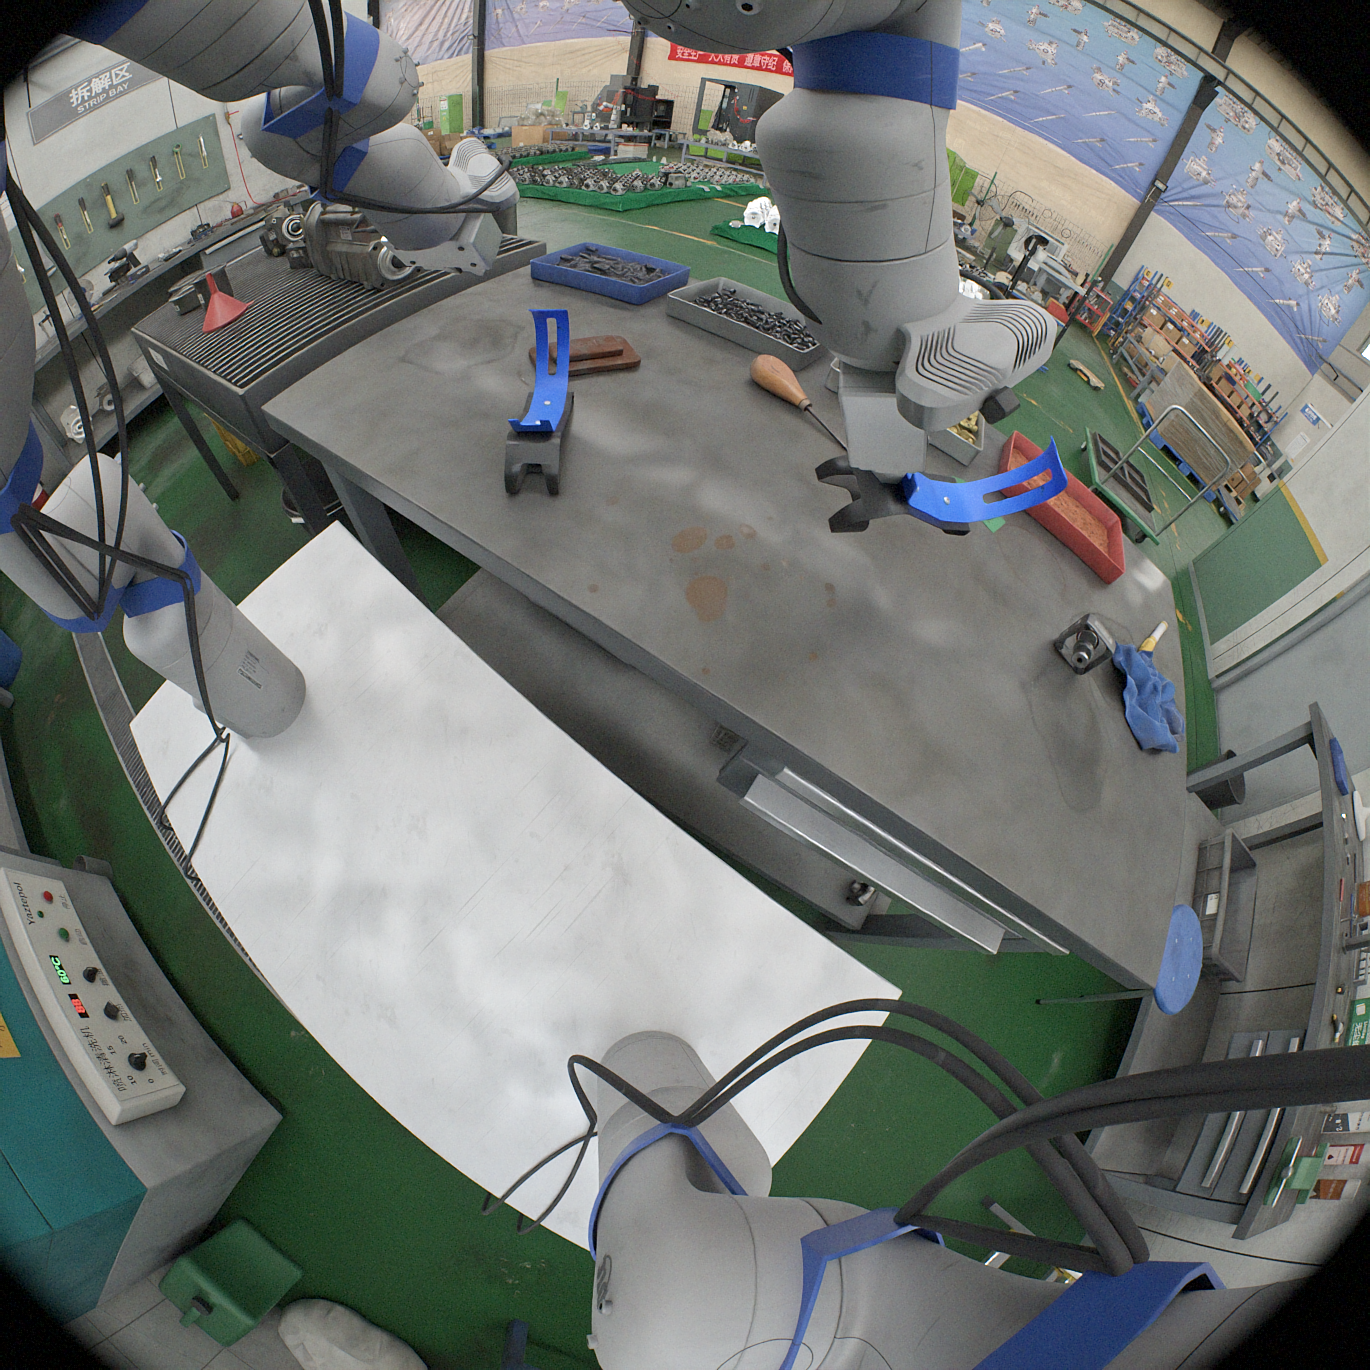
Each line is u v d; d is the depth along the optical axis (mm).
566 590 387
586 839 426
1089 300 4671
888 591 431
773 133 92
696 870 425
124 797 908
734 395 536
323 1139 669
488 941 376
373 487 440
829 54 62
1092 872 334
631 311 616
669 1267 76
